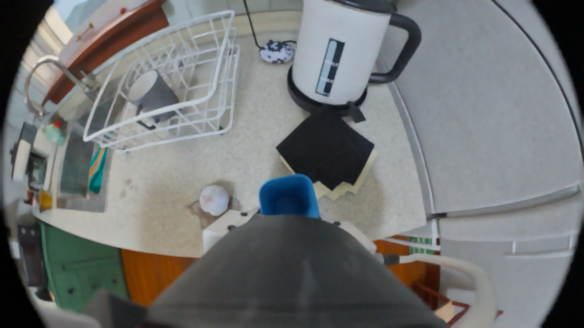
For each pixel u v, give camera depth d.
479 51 0.118
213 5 0.283
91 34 0.181
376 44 0.183
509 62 0.071
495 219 0.140
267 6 0.322
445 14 0.144
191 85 0.344
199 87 0.342
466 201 0.209
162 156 0.295
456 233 0.226
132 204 0.265
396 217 0.282
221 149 0.303
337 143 0.296
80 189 0.369
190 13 0.285
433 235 0.294
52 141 0.220
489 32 0.079
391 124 0.333
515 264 0.274
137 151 0.296
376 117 0.335
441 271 0.882
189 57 0.373
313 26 0.180
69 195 0.297
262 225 0.051
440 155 0.273
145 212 0.264
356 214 0.282
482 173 0.172
